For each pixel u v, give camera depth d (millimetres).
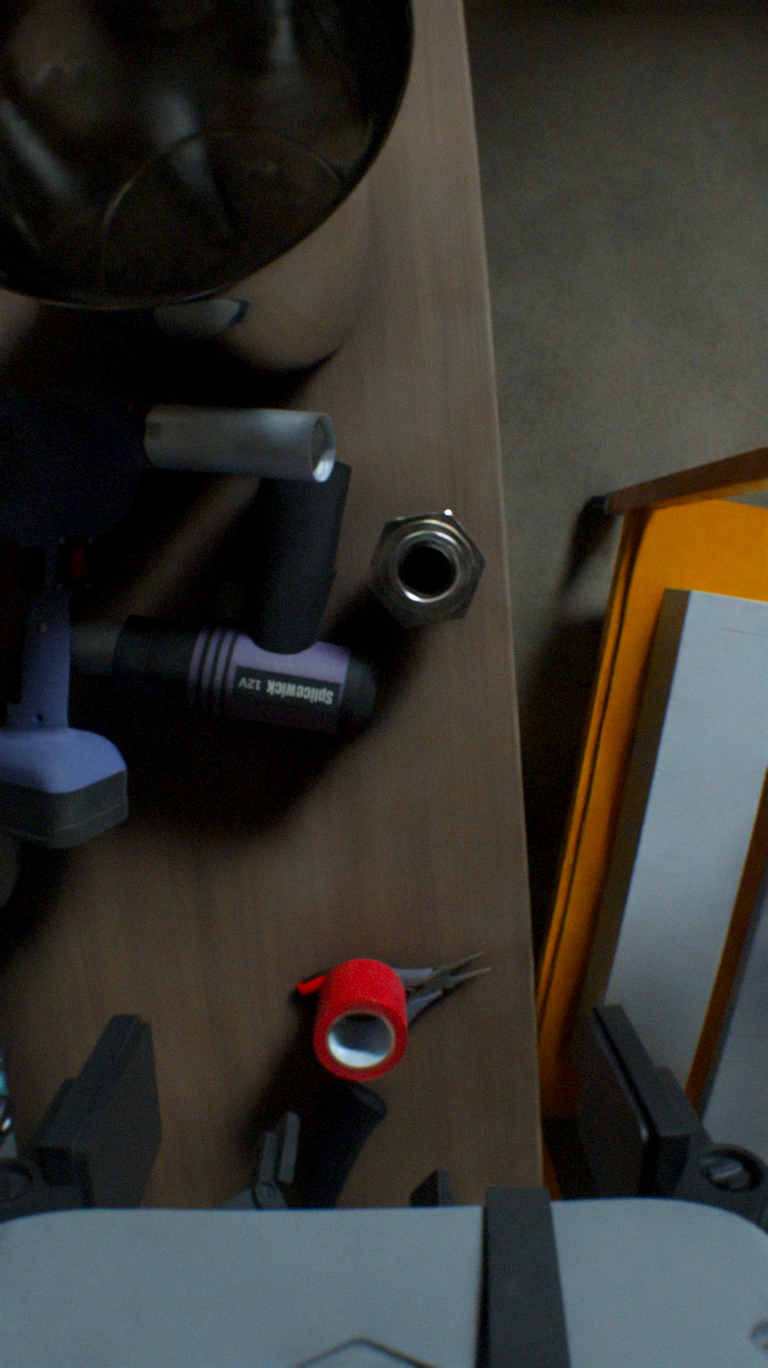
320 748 495
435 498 480
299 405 470
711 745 1084
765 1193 100
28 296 249
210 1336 67
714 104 1284
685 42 1269
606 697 1188
